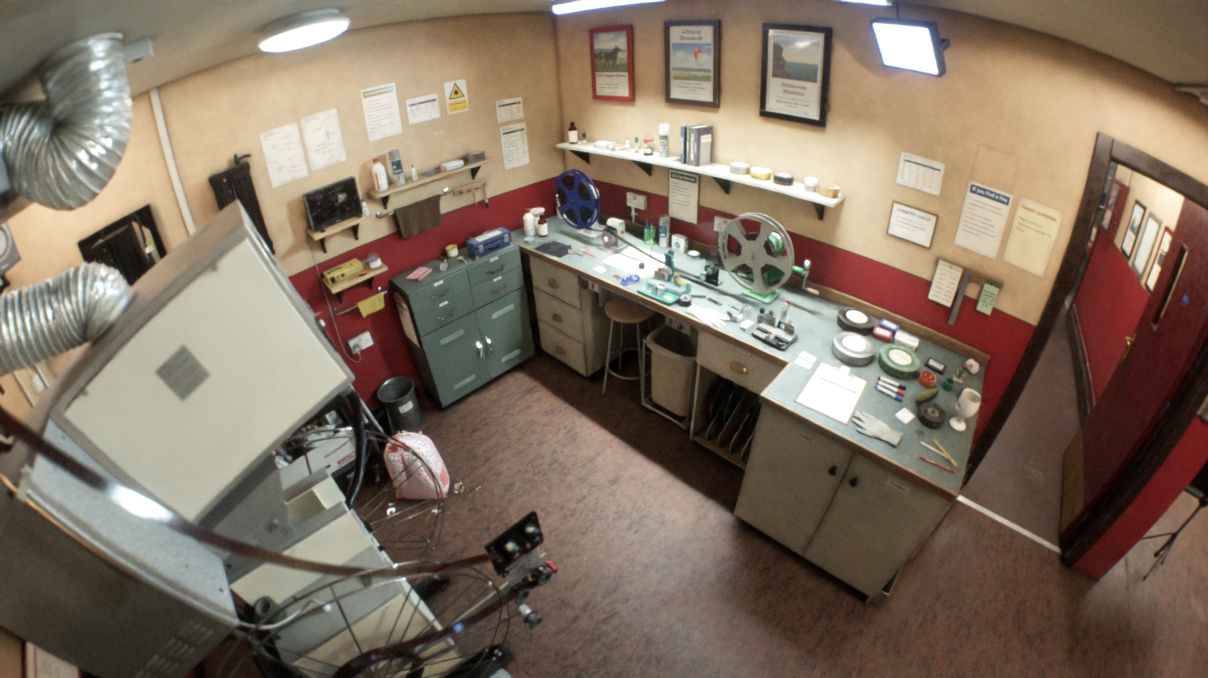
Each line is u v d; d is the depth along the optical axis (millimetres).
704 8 1969
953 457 1317
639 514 2294
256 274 804
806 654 1576
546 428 2847
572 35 2653
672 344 2852
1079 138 1019
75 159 482
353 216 2204
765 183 2064
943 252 1690
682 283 2284
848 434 1476
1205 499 887
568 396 3087
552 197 3329
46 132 414
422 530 2224
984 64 1197
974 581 1654
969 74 1266
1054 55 953
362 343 2617
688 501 2341
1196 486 965
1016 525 1836
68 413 521
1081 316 2998
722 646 1669
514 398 3090
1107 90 838
